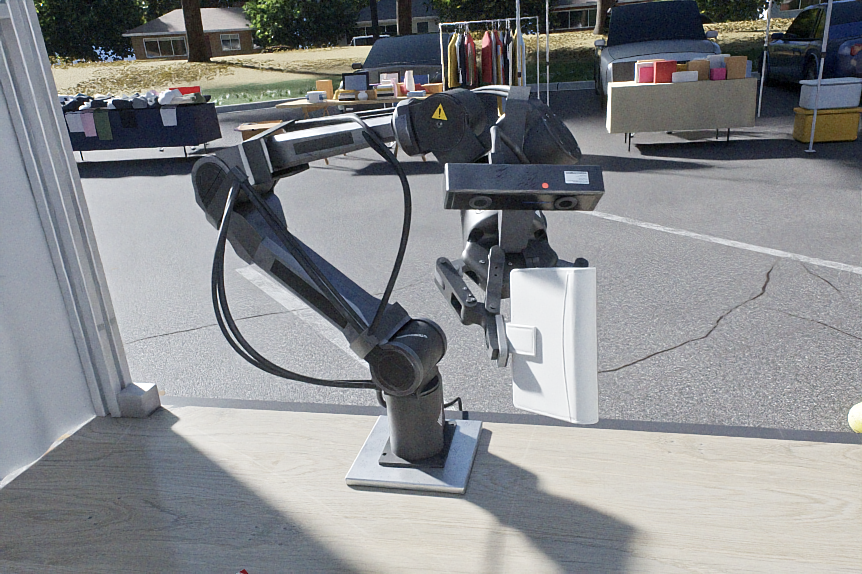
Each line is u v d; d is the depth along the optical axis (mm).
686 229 4844
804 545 627
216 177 725
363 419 891
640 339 3161
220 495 757
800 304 3426
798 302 3452
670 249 4428
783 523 656
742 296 3578
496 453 797
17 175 826
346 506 723
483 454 796
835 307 3361
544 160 596
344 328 750
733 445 781
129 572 653
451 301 555
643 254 4367
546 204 530
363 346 718
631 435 814
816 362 2837
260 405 953
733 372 2802
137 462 832
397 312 768
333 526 694
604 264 4231
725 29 25248
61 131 832
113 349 933
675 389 2700
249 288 4259
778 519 661
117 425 922
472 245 577
